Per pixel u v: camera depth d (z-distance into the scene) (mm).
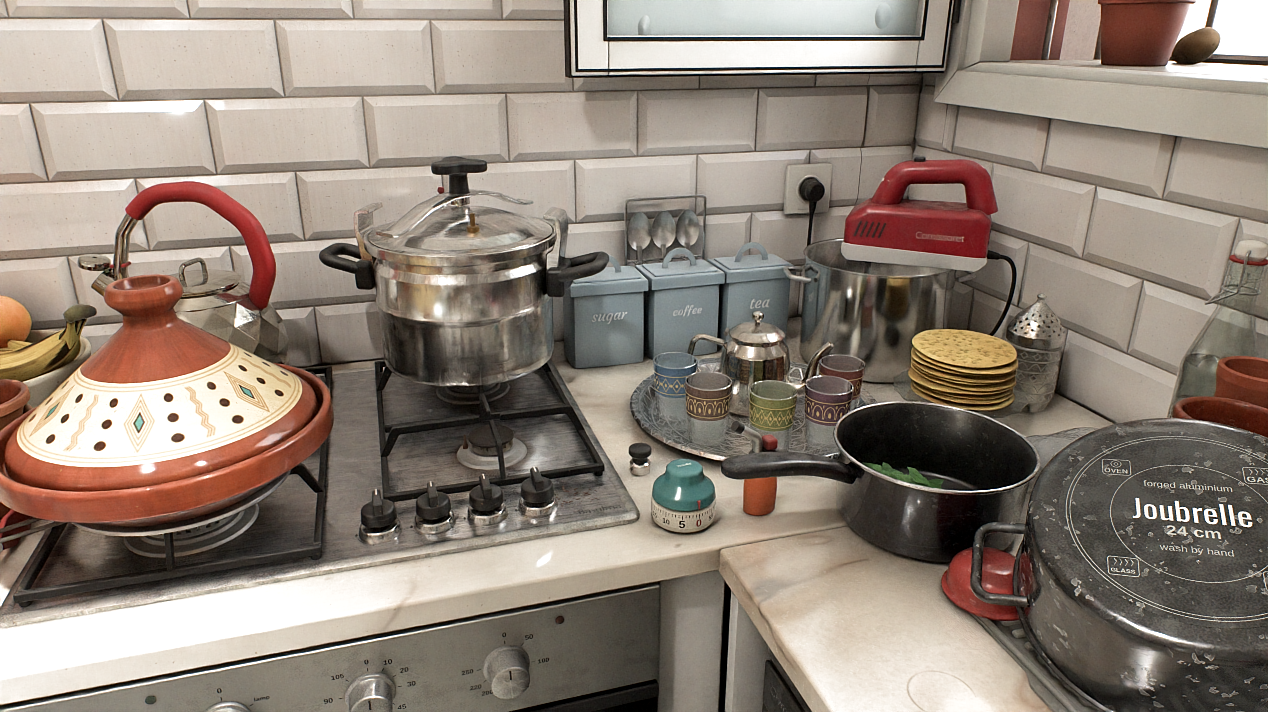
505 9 1203
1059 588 617
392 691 787
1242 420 785
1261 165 900
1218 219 956
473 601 788
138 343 773
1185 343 1007
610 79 1275
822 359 1111
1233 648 547
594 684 864
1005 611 736
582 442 1047
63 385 785
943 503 792
